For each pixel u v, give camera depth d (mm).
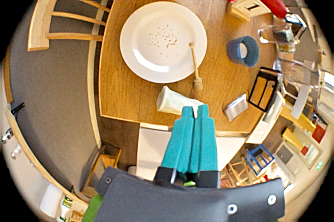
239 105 271
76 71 573
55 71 347
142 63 195
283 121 1625
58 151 405
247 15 137
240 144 406
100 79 209
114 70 206
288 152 1850
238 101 264
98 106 991
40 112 263
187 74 210
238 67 227
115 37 173
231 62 220
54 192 168
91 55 703
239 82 247
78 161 655
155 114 265
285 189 1005
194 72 227
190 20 160
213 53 209
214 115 286
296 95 1314
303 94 227
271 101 184
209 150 53
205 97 257
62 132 479
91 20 217
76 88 624
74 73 555
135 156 1386
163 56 199
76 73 580
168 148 64
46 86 295
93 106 956
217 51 207
